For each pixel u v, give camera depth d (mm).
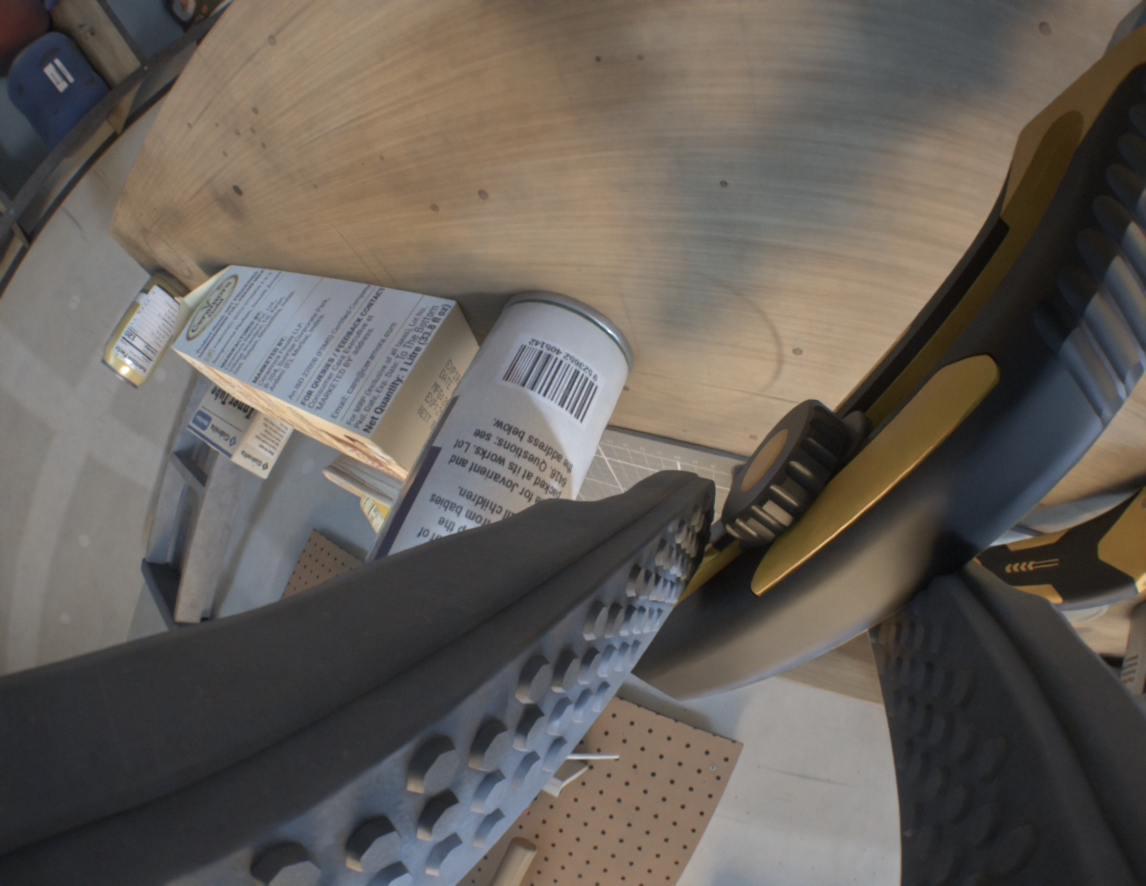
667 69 68
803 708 452
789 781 413
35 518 615
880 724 407
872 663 429
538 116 90
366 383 170
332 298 197
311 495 886
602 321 153
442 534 122
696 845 391
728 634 53
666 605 55
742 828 401
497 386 140
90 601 807
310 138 115
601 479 316
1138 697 73
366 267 183
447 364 193
